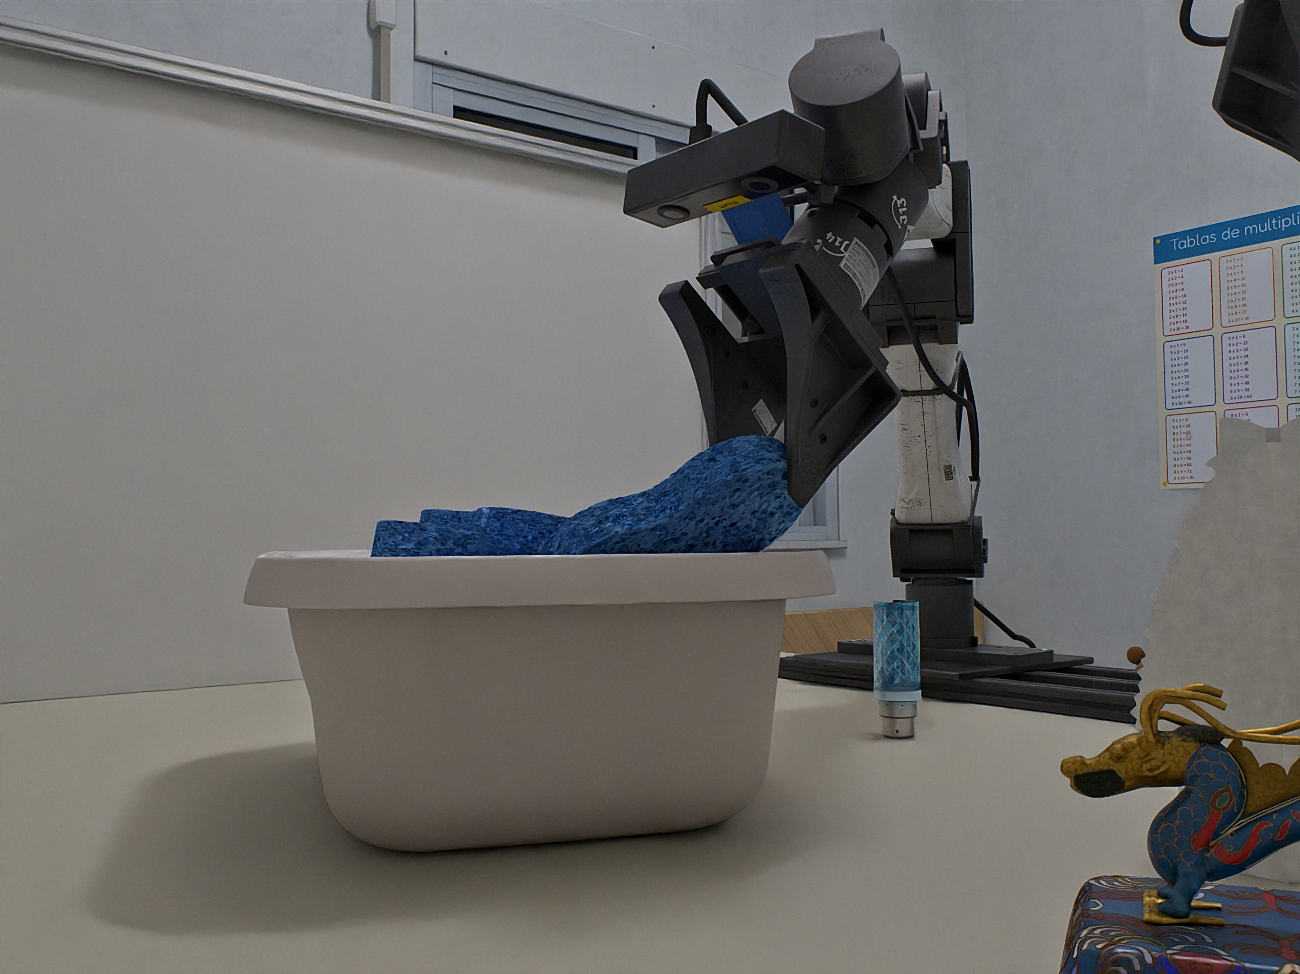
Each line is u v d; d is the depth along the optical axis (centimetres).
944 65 313.3
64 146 109.0
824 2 287.7
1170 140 270.5
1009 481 303.8
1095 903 31.2
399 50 220.6
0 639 104.1
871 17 297.3
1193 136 266.1
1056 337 293.5
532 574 48.8
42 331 107.2
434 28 223.8
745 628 54.1
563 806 52.2
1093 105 286.6
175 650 112.9
